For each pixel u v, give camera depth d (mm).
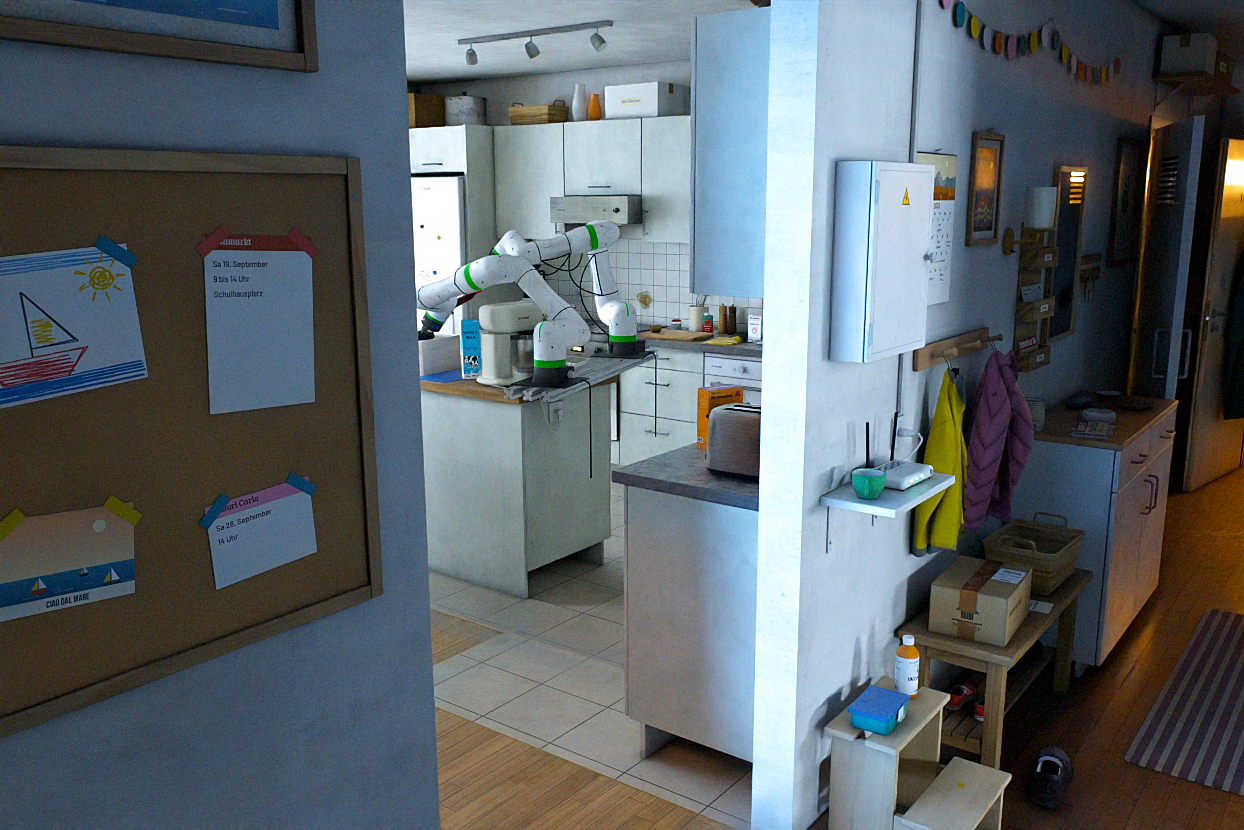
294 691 1405
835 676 2839
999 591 3024
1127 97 4616
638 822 2943
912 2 2704
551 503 4648
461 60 6312
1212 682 3767
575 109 6602
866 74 2544
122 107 1128
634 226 6752
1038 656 3605
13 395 1064
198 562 1255
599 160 6397
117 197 1125
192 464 1233
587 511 4864
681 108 6312
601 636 4194
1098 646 3760
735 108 2704
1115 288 4876
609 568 4965
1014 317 3710
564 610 4460
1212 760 3246
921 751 2951
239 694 1337
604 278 5243
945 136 2993
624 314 5104
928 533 3127
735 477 3069
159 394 1190
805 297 2453
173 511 1221
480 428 4576
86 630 1156
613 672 3875
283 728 1398
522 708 3604
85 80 1095
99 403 1137
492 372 4560
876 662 3064
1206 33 4809
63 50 1074
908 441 3053
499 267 4465
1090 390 4731
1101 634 3747
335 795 1484
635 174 6255
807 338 2467
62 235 1085
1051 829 2904
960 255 3206
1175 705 3597
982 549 3743
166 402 1198
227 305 1243
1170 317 4461
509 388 4293
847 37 2442
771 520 2612
